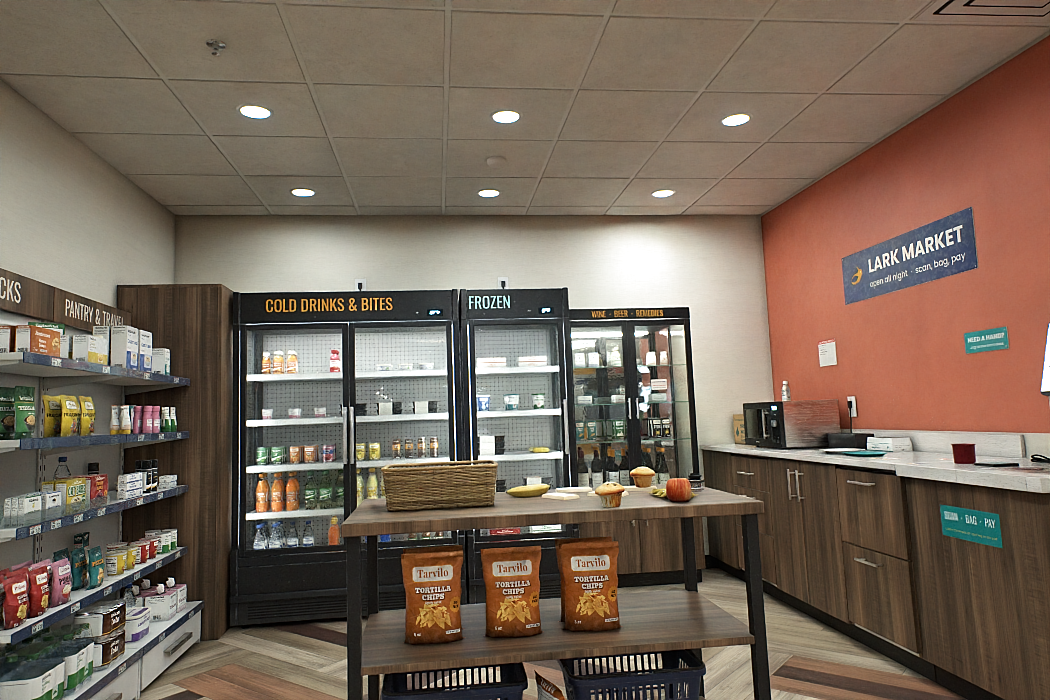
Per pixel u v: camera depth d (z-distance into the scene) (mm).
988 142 3338
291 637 3964
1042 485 2350
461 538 4331
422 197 4858
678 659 2374
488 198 4931
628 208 5300
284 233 5155
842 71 3274
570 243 5410
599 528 4756
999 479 2520
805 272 4971
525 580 2118
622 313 4931
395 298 4465
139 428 3596
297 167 4212
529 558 2146
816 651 3426
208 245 5081
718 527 5089
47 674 2478
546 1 2627
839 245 4552
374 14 2672
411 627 2073
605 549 2184
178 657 3710
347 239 5206
